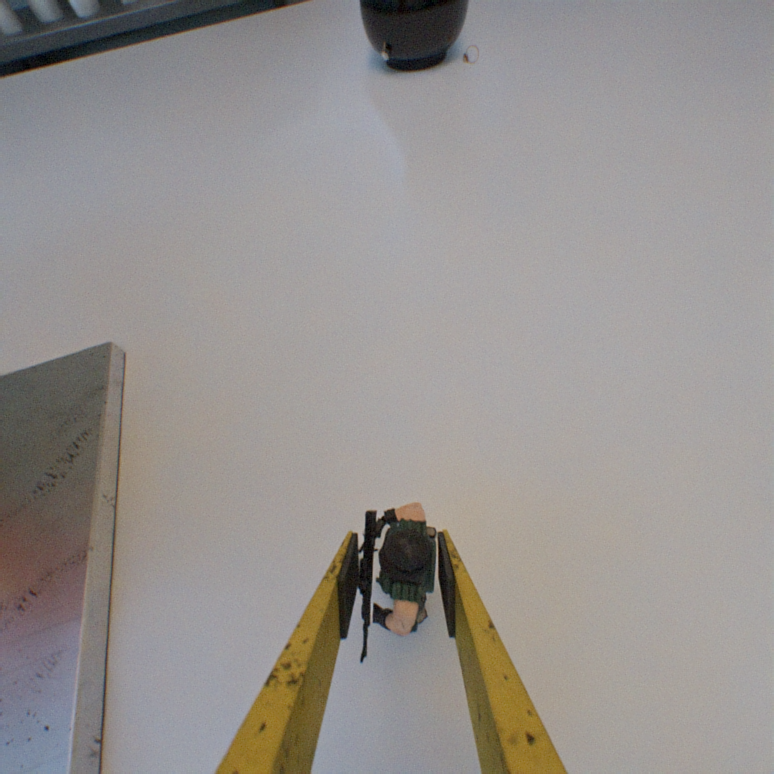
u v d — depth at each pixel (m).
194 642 0.184
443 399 0.240
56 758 0.153
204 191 0.404
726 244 0.284
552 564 0.185
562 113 0.410
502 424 0.227
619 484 0.202
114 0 0.930
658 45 0.473
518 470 0.211
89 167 0.461
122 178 0.438
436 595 0.183
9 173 0.476
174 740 0.165
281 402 0.252
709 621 0.167
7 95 0.631
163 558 0.206
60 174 0.460
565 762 0.149
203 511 0.218
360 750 0.157
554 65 0.474
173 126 0.498
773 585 0.171
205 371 0.273
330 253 0.327
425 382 0.248
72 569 0.192
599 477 0.205
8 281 0.355
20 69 1.040
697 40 0.469
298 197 0.378
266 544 0.204
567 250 0.299
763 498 0.191
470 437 0.224
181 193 0.406
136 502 0.225
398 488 0.213
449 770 0.151
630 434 0.215
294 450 0.232
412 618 0.108
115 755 0.164
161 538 0.212
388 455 0.224
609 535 0.189
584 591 0.178
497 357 0.252
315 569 0.195
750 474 0.197
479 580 0.185
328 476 0.221
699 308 0.256
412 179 0.374
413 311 0.282
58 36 0.849
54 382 0.260
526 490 0.205
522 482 0.207
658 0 0.550
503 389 0.239
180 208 0.391
